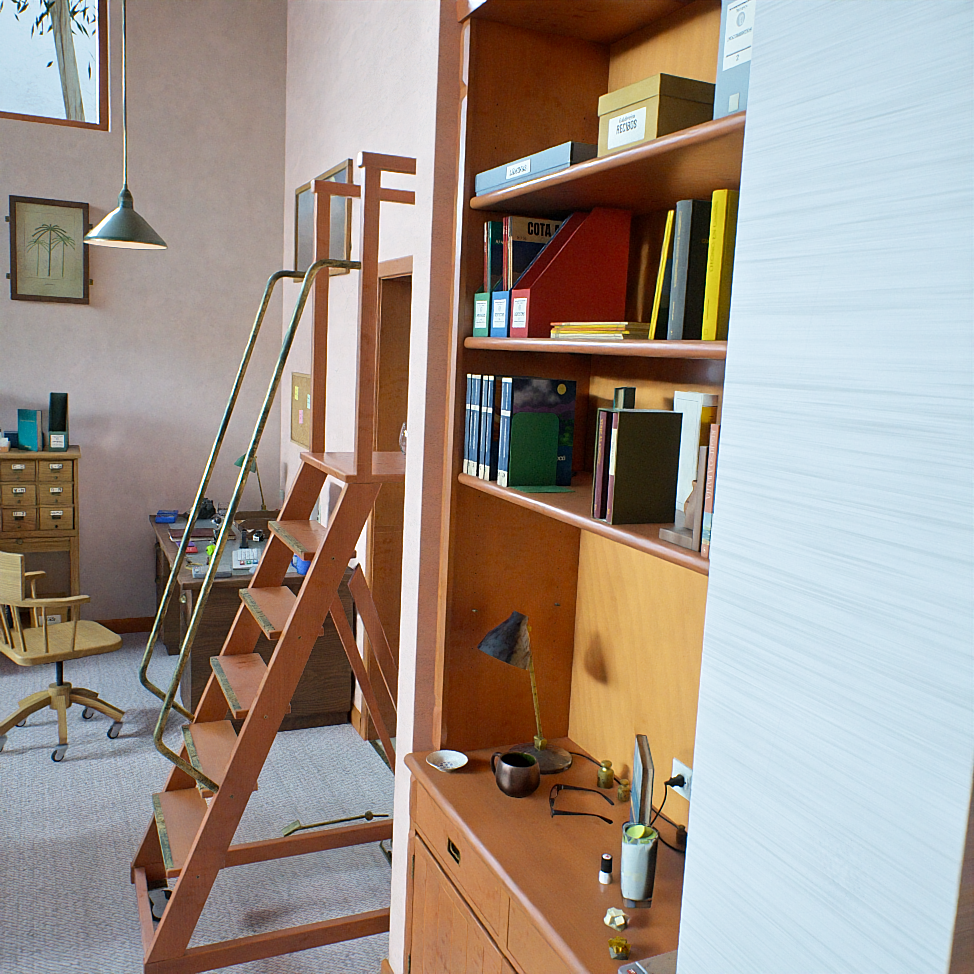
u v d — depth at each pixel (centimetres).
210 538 502.2
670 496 176.5
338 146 468.3
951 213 95.3
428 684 246.3
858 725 107.5
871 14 104.3
